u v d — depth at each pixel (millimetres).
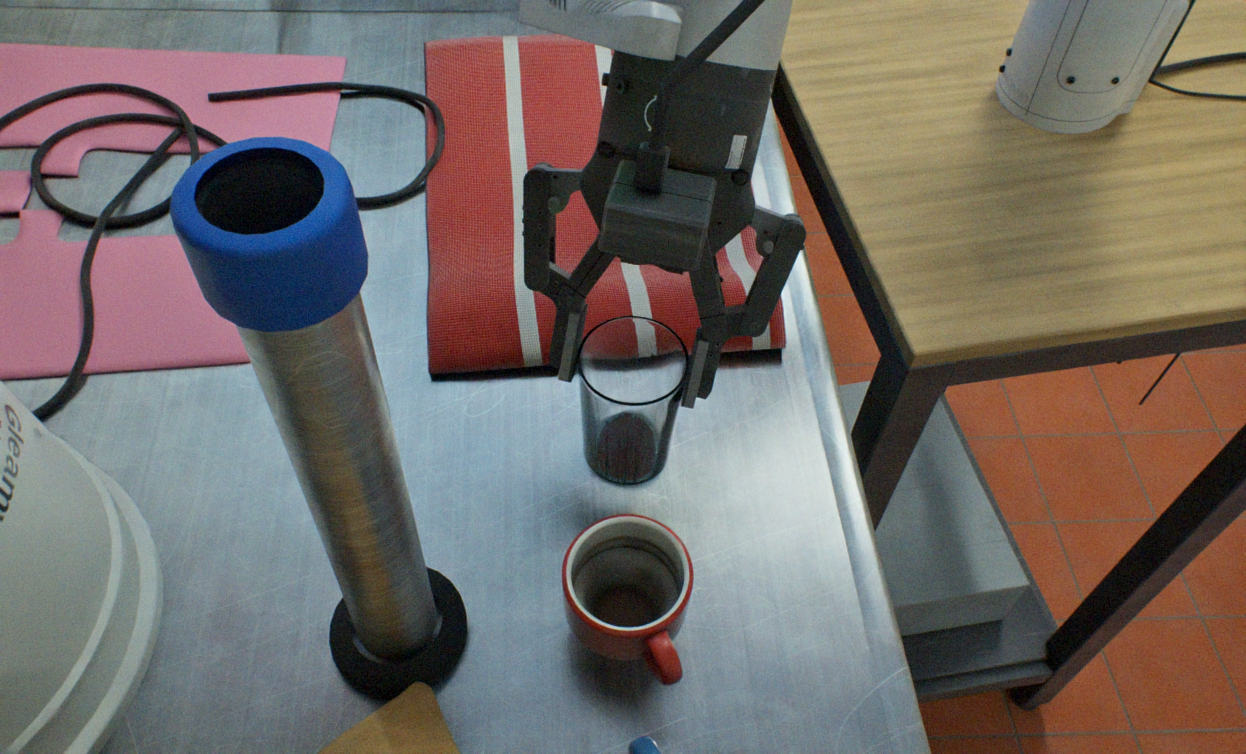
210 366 636
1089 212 787
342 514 403
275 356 326
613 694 525
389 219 712
